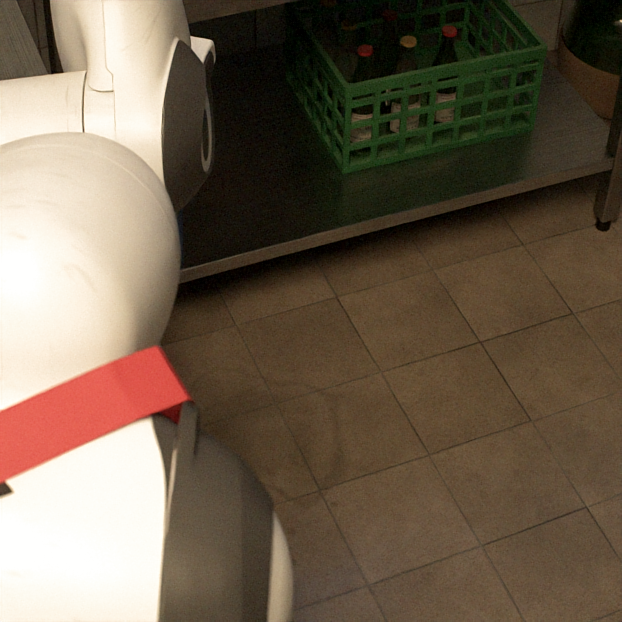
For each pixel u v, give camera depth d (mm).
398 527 2200
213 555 463
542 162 2531
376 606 2095
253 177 2484
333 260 2626
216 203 2433
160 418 502
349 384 2410
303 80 2568
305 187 2467
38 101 799
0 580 450
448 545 2176
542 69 2489
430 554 2164
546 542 2181
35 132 792
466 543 2179
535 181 2506
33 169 541
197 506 472
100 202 532
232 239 2369
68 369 495
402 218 2437
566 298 2566
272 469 2278
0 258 488
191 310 2528
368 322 2514
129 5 805
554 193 2775
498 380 2422
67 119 793
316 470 2278
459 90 2451
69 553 456
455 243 2665
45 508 462
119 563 457
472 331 2503
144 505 470
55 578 452
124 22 805
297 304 2543
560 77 2725
